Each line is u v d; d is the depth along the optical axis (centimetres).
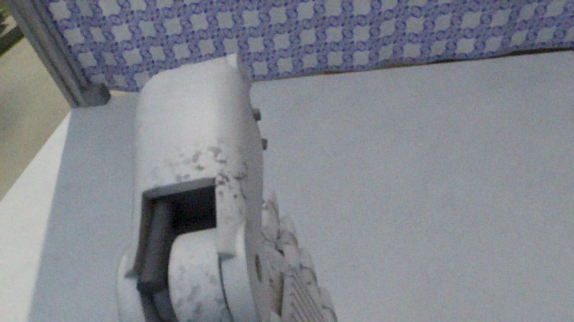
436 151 57.0
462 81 69.8
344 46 74.1
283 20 70.3
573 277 40.2
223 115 5.6
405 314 39.5
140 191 5.1
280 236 17.5
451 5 68.7
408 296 40.9
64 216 56.3
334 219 49.8
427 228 47.0
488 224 46.4
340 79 75.5
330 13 70.0
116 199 57.7
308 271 17.2
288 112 69.2
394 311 39.9
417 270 43.0
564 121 58.4
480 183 51.3
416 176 53.7
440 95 67.4
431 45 73.7
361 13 68.9
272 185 55.9
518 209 47.4
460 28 71.7
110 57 76.5
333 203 51.9
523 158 53.7
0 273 49.9
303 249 20.6
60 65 72.6
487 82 68.6
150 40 74.4
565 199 47.7
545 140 55.9
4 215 58.1
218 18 71.1
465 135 58.8
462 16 70.1
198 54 76.6
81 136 71.7
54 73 73.9
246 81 9.3
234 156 5.4
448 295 40.4
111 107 78.4
